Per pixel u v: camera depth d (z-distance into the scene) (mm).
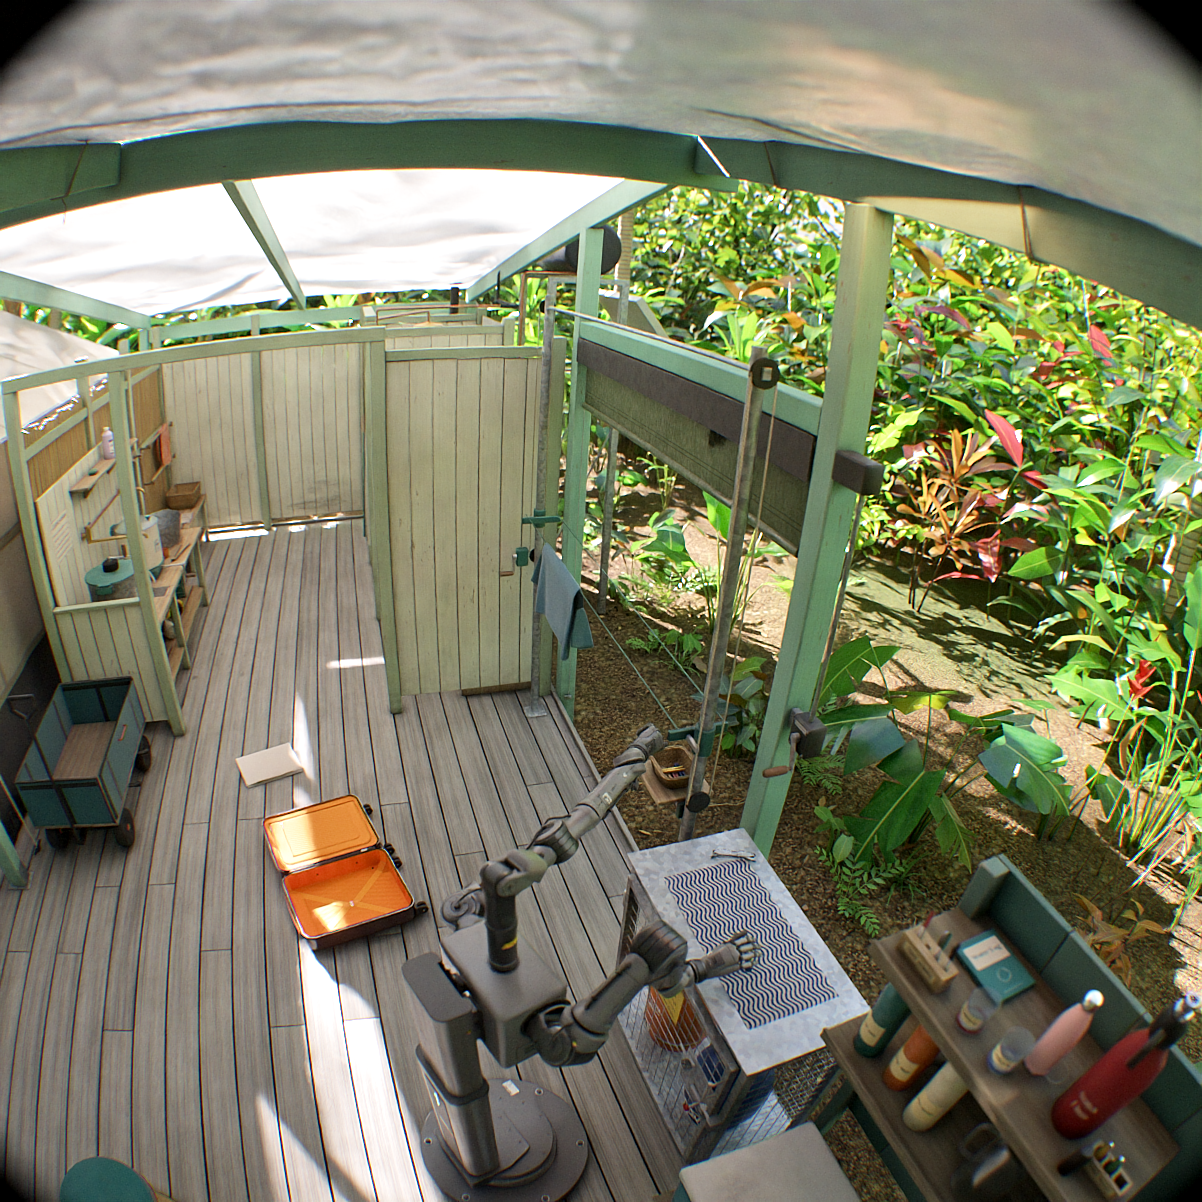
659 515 5988
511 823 3380
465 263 4653
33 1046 1790
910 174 1240
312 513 6537
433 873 3048
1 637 2902
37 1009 1947
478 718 4107
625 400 2964
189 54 297
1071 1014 806
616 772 1920
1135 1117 729
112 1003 2105
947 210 1176
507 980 1374
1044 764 2923
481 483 3643
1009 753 2954
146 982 2245
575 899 2988
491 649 4115
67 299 3350
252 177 1698
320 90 537
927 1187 925
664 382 2492
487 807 3465
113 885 2642
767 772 1914
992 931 1136
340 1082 2066
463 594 3900
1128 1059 635
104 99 340
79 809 2606
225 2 221
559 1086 2172
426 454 3477
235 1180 1612
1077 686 3499
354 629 4893
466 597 3914
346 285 5275
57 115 335
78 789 2565
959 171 846
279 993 2361
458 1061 1344
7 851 2376
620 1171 1875
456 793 3534
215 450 5921
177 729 3645
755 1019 1581
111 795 2691
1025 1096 823
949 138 615
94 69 268
